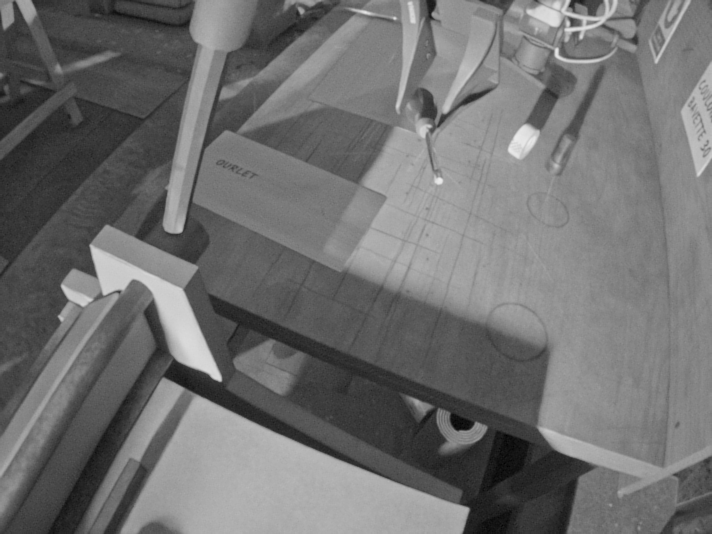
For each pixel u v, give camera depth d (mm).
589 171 761
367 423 1115
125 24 2423
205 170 632
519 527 981
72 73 2083
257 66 2267
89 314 376
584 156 783
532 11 786
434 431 948
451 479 1059
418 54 441
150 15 2403
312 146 688
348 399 1143
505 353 536
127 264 329
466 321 554
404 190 662
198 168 301
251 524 351
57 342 409
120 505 322
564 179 735
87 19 2425
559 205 696
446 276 587
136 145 1828
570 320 576
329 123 724
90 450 340
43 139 1801
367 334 527
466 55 405
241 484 370
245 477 374
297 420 452
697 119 682
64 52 2194
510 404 500
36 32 1536
